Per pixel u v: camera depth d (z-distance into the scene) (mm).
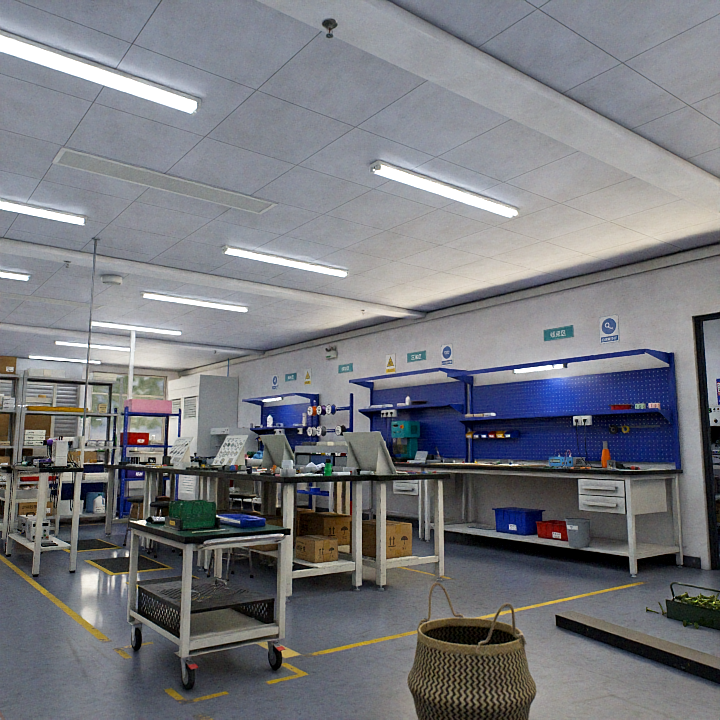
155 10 2591
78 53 2875
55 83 3113
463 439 7515
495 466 6172
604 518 6065
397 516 8383
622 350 6067
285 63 2942
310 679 2727
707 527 5350
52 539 5428
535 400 6752
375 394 8893
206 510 2941
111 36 2756
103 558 5698
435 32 2669
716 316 5453
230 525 3028
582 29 2694
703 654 2875
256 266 6214
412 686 2095
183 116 3416
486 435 7062
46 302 7769
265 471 4863
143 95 3123
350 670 2841
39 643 3211
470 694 1969
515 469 5918
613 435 6015
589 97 3213
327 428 9825
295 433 10455
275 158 3904
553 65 2947
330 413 9796
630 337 6014
